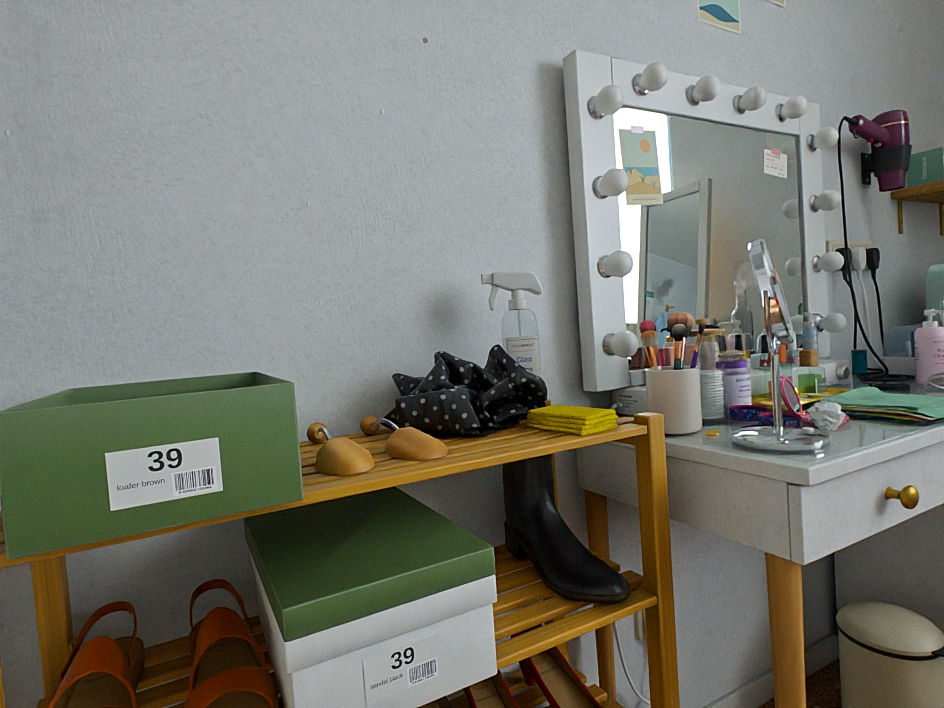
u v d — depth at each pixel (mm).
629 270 951
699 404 828
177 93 720
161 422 432
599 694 866
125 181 693
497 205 951
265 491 468
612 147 1001
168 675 624
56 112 660
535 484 831
